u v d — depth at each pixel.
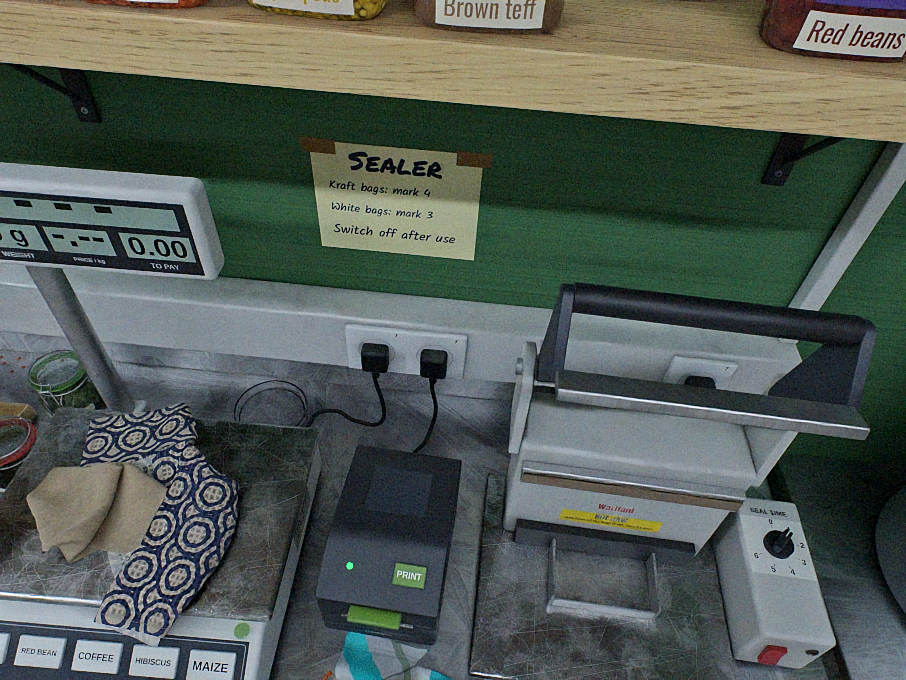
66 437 0.750
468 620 0.731
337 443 0.895
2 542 0.655
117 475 0.685
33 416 0.893
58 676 0.611
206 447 0.750
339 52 0.376
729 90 0.371
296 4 0.397
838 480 0.987
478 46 0.366
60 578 0.632
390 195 0.733
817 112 0.376
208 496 0.670
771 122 0.383
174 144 0.712
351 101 0.655
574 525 0.757
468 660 0.700
